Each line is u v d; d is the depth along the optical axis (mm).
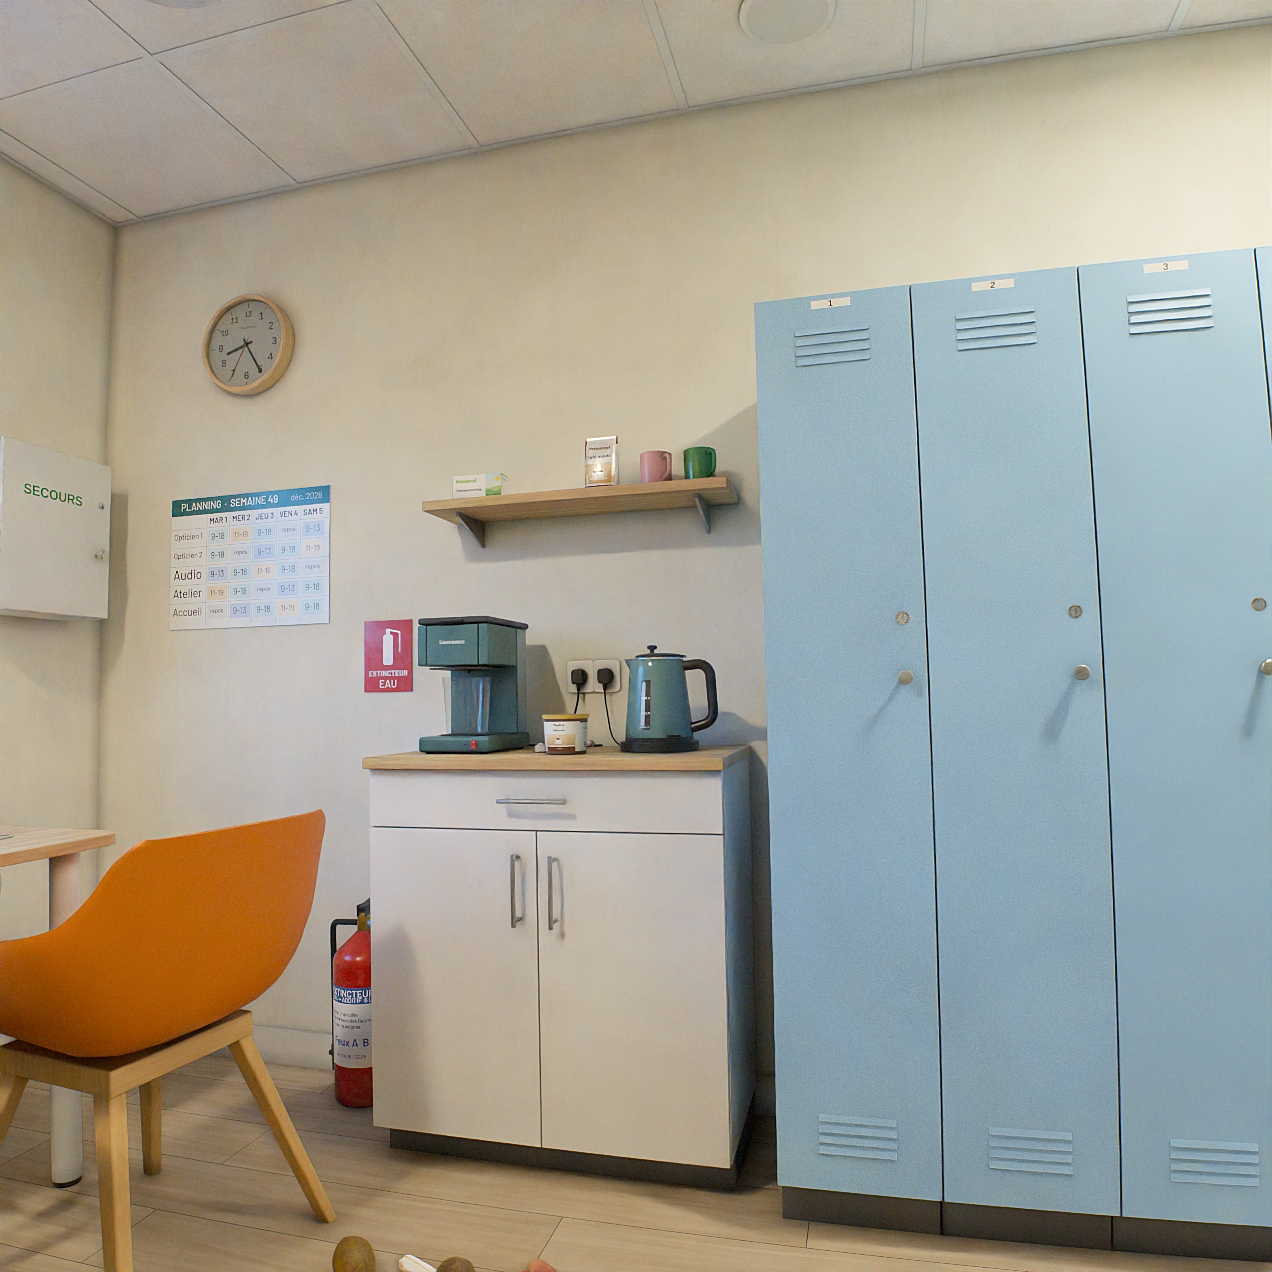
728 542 2259
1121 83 2082
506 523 2417
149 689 2685
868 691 1655
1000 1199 1540
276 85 2203
